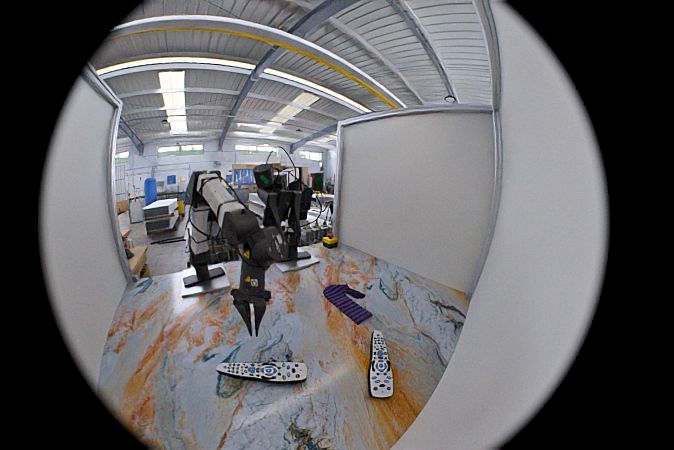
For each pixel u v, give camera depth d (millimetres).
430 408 142
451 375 184
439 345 340
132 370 119
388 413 183
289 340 395
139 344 203
